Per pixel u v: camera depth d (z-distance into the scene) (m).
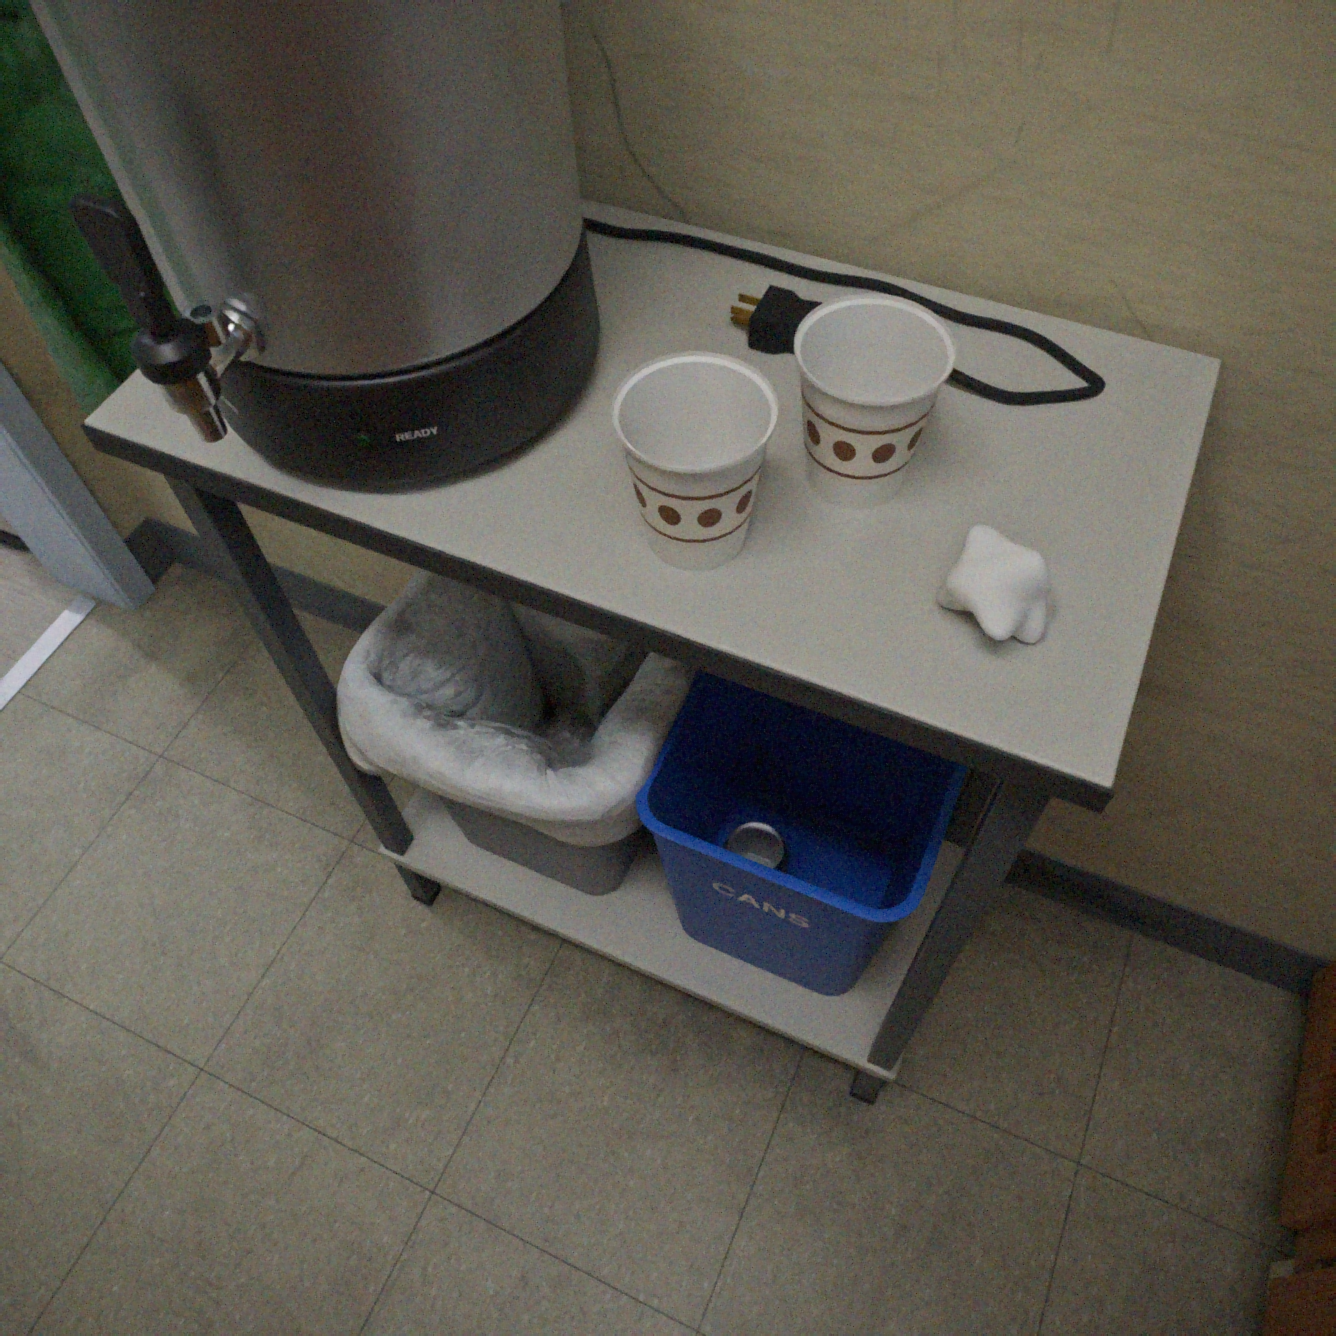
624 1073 1.213
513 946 1.297
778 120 0.679
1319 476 0.713
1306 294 0.624
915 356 0.576
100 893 1.350
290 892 1.343
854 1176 1.148
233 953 1.303
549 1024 1.245
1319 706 0.875
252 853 1.374
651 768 0.911
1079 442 0.629
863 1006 1.100
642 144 0.734
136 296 0.467
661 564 0.588
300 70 0.422
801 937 0.972
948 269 0.710
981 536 0.532
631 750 0.907
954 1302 1.082
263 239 0.483
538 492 0.620
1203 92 0.565
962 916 0.724
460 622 1.010
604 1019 1.247
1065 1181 1.139
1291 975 1.209
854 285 0.708
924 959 0.808
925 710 0.533
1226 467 0.738
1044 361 0.667
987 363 0.667
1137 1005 1.237
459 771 0.895
